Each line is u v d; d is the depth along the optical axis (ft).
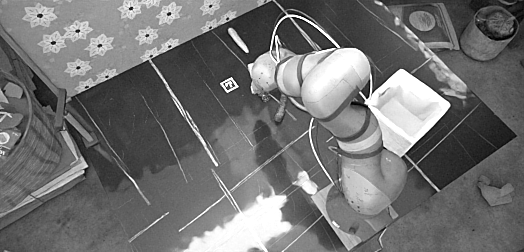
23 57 5.086
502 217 7.944
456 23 10.168
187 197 5.500
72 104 6.166
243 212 5.405
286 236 5.260
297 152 5.797
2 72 6.820
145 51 6.348
